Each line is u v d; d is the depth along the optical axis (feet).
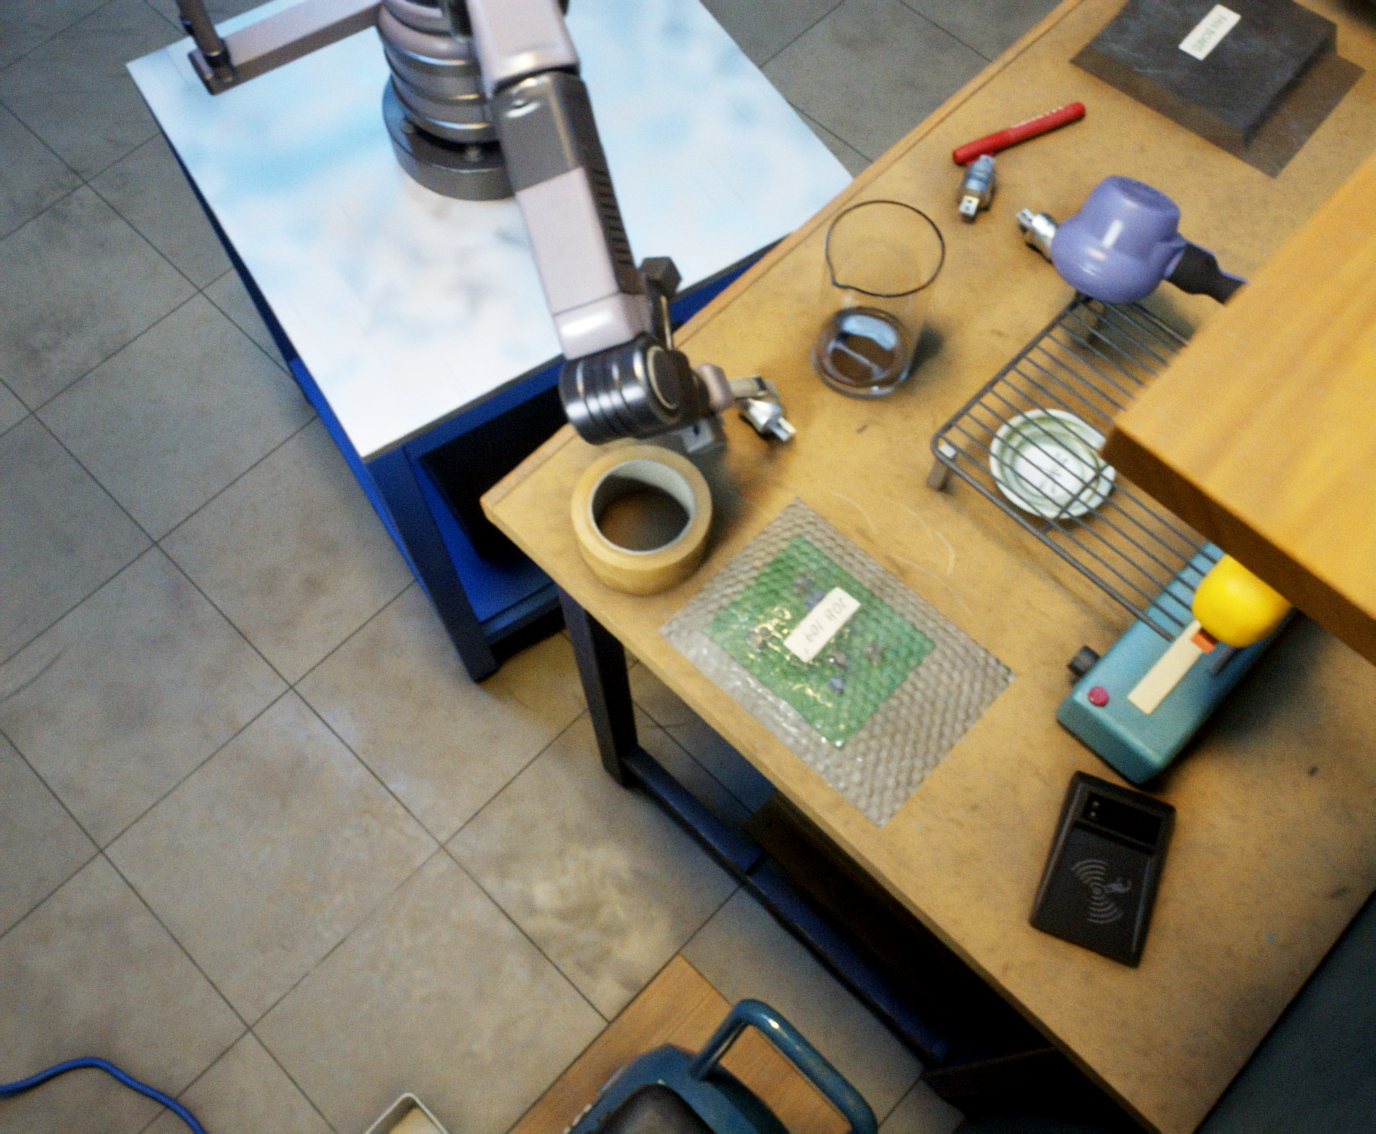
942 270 3.608
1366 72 3.910
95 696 6.008
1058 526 3.053
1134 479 1.178
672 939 5.550
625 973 5.492
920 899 2.893
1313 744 3.040
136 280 6.988
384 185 4.384
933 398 3.435
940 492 3.318
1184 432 1.136
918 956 4.889
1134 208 3.055
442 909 5.603
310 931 5.561
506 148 2.507
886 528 3.276
